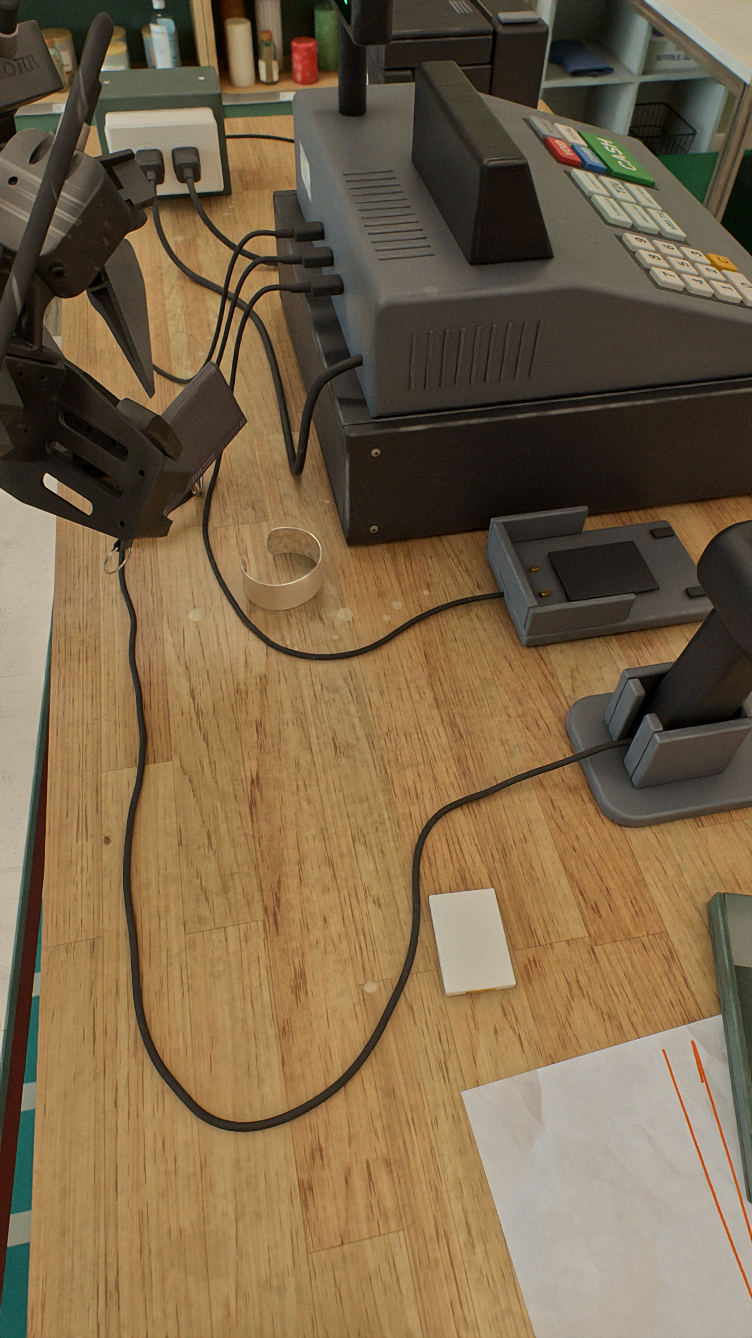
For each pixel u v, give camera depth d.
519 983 0.436
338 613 0.590
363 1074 0.408
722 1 1.707
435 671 0.560
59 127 0.309
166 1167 0.383
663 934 0.453
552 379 0.559
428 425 0.555
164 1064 0.407
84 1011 0.424
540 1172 0.384
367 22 0.558
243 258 0.896
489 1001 0.430
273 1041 0.416
